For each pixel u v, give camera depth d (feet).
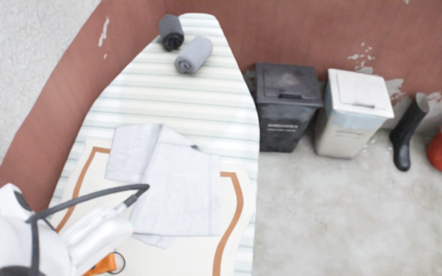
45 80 1.599
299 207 4.548
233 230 1.517
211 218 1.544
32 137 1.538
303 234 4.306
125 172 1.694
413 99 4.431
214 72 2.170
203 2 3.803
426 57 3.884
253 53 4.430
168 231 1.501
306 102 3.933
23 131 1.452
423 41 3.671
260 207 4.564
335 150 4.814
